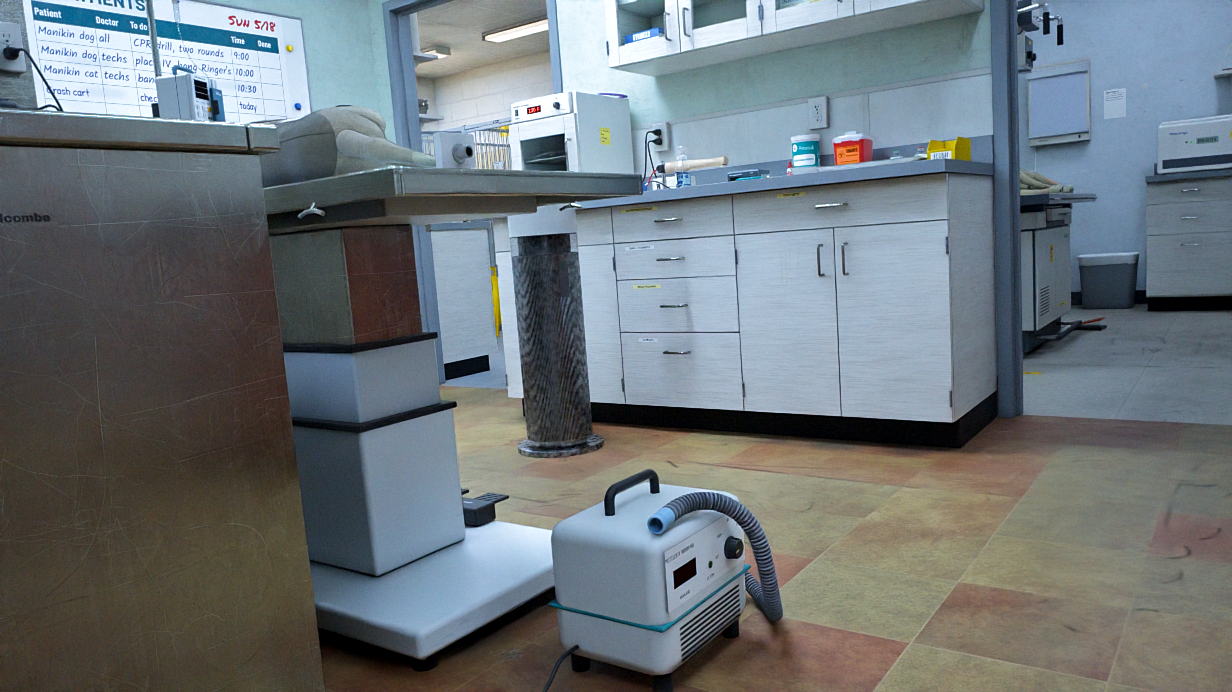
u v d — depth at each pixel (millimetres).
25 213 918
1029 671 1410
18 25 2179
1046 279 4567
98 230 977
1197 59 6006
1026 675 1398
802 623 1646
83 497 969
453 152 1478
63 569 953
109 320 989
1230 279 5591
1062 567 1809
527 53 9260
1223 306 5703
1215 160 5633
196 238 1069
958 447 2802
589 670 1526
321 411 1855
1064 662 1429
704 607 1482
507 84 9584
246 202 1122
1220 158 5616
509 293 3708
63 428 952
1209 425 2846
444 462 1946
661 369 3318
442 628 1570
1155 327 5162
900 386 2797
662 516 1392
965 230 2797
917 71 3179
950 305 2677
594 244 3414
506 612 1708
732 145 3648
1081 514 2113
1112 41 6281
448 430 1955
